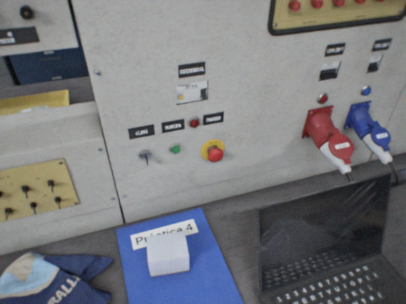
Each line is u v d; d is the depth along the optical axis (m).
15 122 0.723
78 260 0.761
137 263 0.779
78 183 0.734
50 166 0.678
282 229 0.663
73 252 0.809
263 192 0.970
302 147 0.913
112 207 0.824
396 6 0.724
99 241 0.834
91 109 0.766
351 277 0.742
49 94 1.356
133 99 0.650
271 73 0.721
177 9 0.570
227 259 0.796
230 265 0.784
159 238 0.762
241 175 0.901
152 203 0.863
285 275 0.712
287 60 0.713
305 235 0.689
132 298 0.713
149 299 0.712
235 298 0.714
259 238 0.652
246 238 0.844
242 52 0.665
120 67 0.601
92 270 0.756
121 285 0.743
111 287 0.739
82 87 1.462
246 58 0.676
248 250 0.816
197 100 0.727
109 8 0.534
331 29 0.701
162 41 0.597
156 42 0.594
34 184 0.693
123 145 0.711
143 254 0.798
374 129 0.835
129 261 0.783
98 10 0.530
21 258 0.761
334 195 0.676
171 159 0.781
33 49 0.535
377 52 0.785
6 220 0.703
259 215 0.632
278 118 0.813
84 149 0.684
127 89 0.632
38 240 0.811
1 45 0.515
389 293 0.715
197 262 0.782
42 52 2.730
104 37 0.559
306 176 1.015
